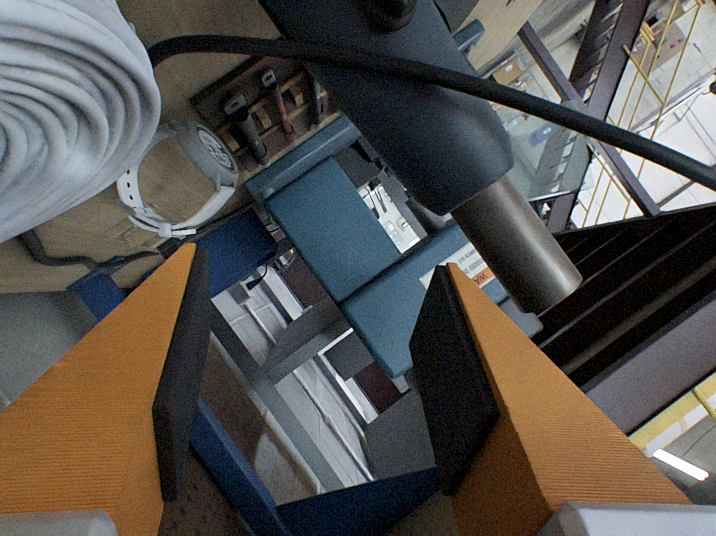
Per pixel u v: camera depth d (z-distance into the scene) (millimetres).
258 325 1648
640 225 5117
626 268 4605
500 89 227
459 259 681
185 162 440
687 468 7403
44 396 57
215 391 775
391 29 232
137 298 71
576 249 5844
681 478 7628
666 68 11332
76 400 57
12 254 394
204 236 749
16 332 481
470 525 75
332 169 685
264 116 420
